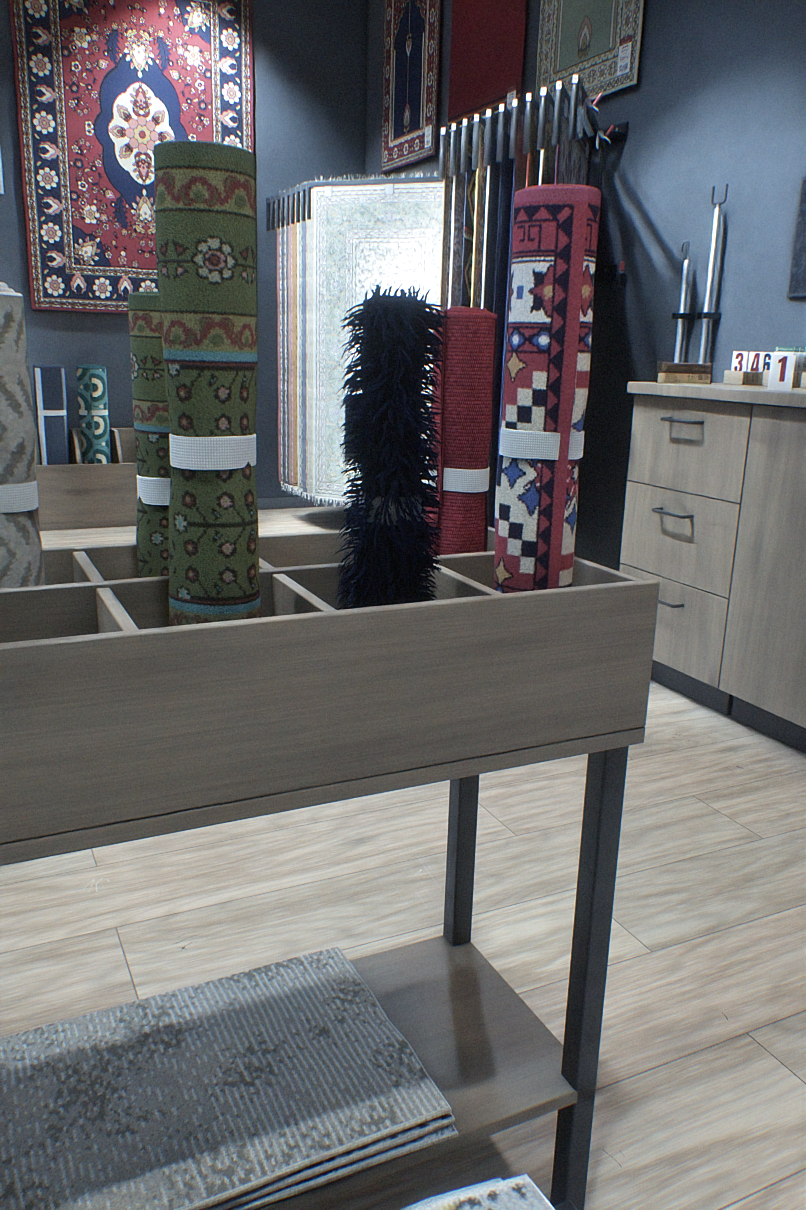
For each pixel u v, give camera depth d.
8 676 0.665
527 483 0.893
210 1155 0.914
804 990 1.522
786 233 2.882
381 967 1.251
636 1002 1.482
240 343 0.734
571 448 0.886
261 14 5.087
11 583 0.854
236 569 0.769
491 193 3.233
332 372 4.767
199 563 0.764
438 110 4.710
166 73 4.936
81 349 5.107
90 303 5.048
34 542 0.870
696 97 3.162
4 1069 1.013
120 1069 1.018
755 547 2.453
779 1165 1.191
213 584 0.767
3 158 4.732
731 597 2.545
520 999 1.197
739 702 2.627
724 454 2.522
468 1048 1.110
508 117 3.106
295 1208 0.915
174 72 4.952
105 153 4.904
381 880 1.800
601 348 3.728
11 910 1.671
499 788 2.192
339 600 0.875
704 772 2.309
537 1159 1.189
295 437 5.172
